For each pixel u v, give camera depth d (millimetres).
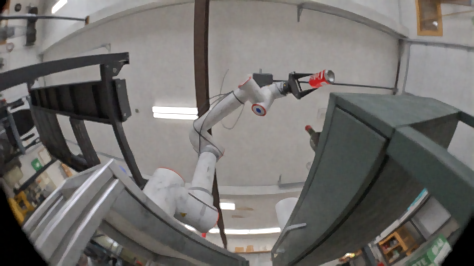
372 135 117
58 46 1973
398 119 105
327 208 171
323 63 2404
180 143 2855
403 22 1922
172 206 308
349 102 167
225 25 2205
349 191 135
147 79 2437
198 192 437
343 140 169
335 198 159
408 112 122
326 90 2557
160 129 2755
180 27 2185
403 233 1030
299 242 224
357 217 145
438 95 1222
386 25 1846
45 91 1084
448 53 868
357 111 150
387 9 1975
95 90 1158
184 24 2173
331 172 185
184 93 2534
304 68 2432
